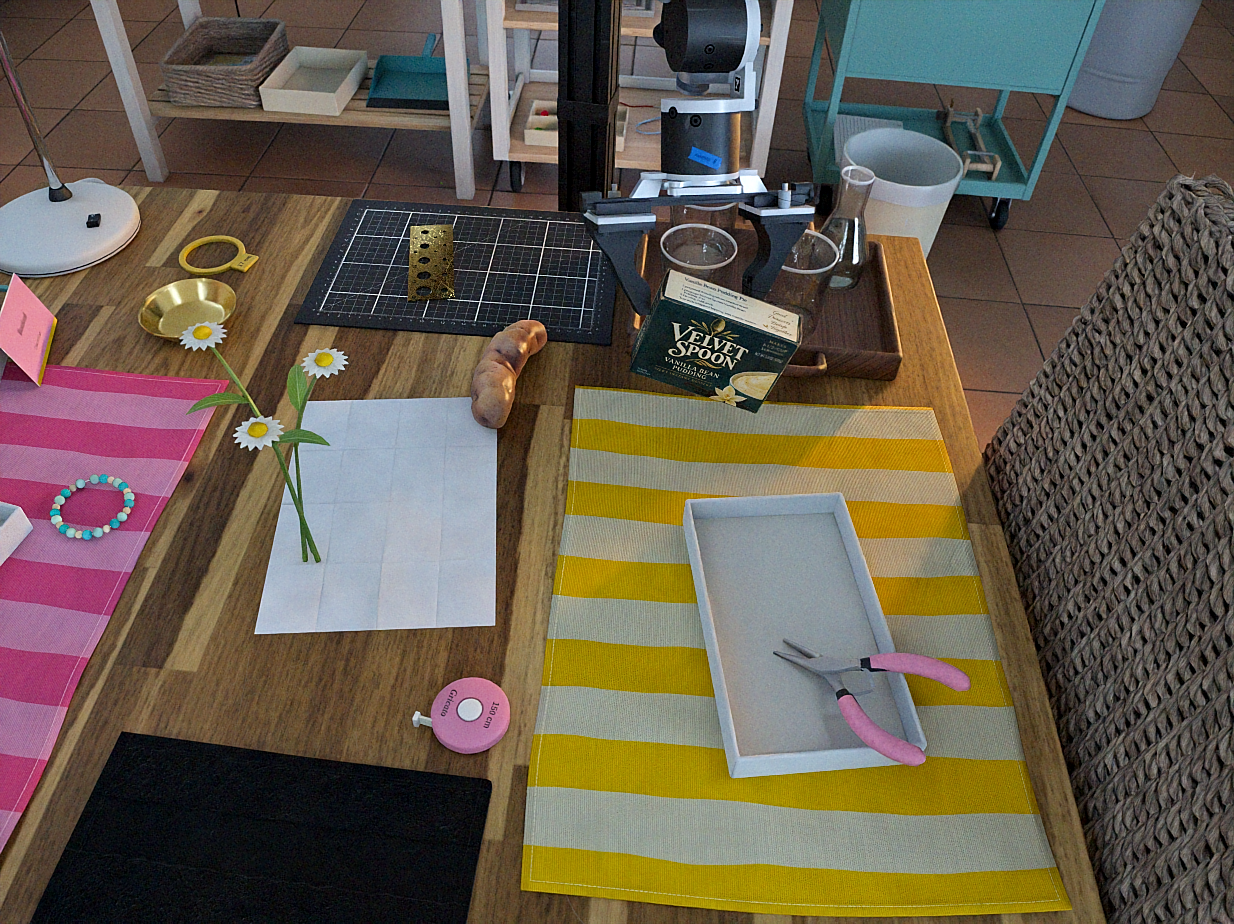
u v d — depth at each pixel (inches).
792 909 21.11
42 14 126.31
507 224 39.81
